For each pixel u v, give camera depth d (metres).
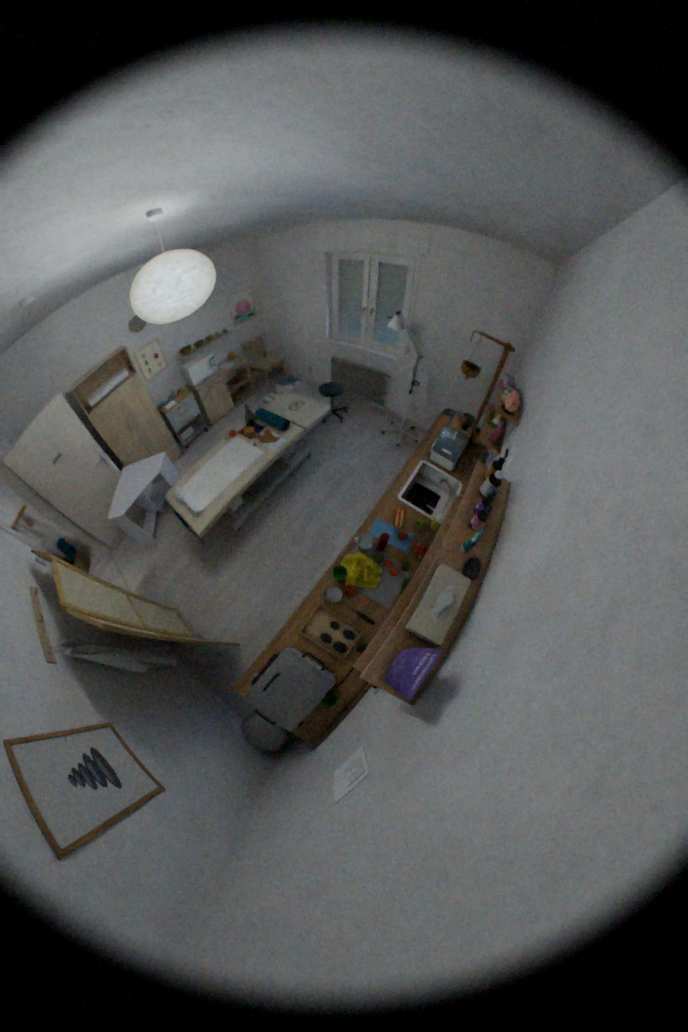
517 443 1.058
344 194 0.509
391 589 1.430
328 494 2.819
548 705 0.157
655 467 0.110
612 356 0.205
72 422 1.254
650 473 0.121
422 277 1.536
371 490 2.842
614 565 0.172
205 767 0.728
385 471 2.974
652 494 0.115
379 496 2.804
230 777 0.764
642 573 0.109
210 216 0.543
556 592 0.303
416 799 0.190
